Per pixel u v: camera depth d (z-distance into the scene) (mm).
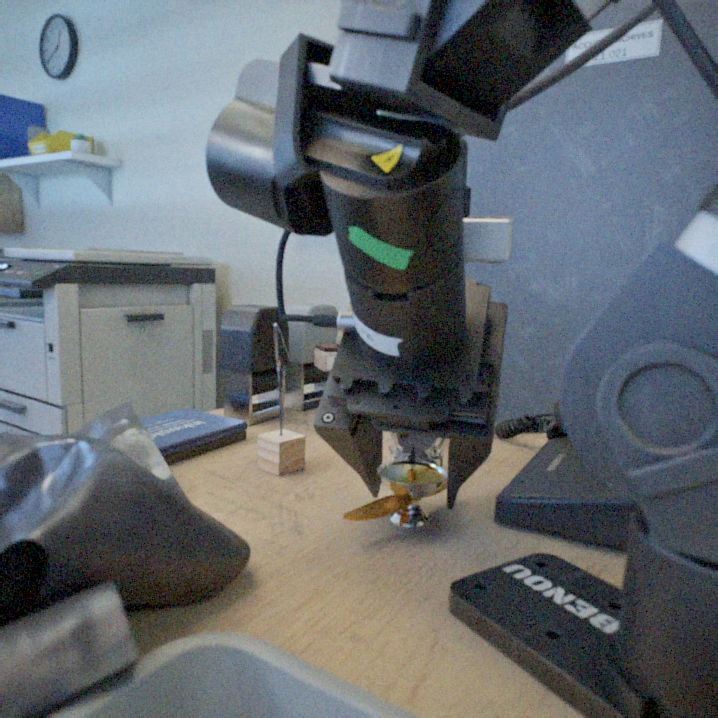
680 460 154
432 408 282
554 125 1483
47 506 265
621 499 310
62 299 1836
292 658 178
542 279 1542
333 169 230
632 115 1383
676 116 1334
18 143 2959
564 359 1533
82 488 215
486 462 464
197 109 2447
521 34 214
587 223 1465
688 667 172
